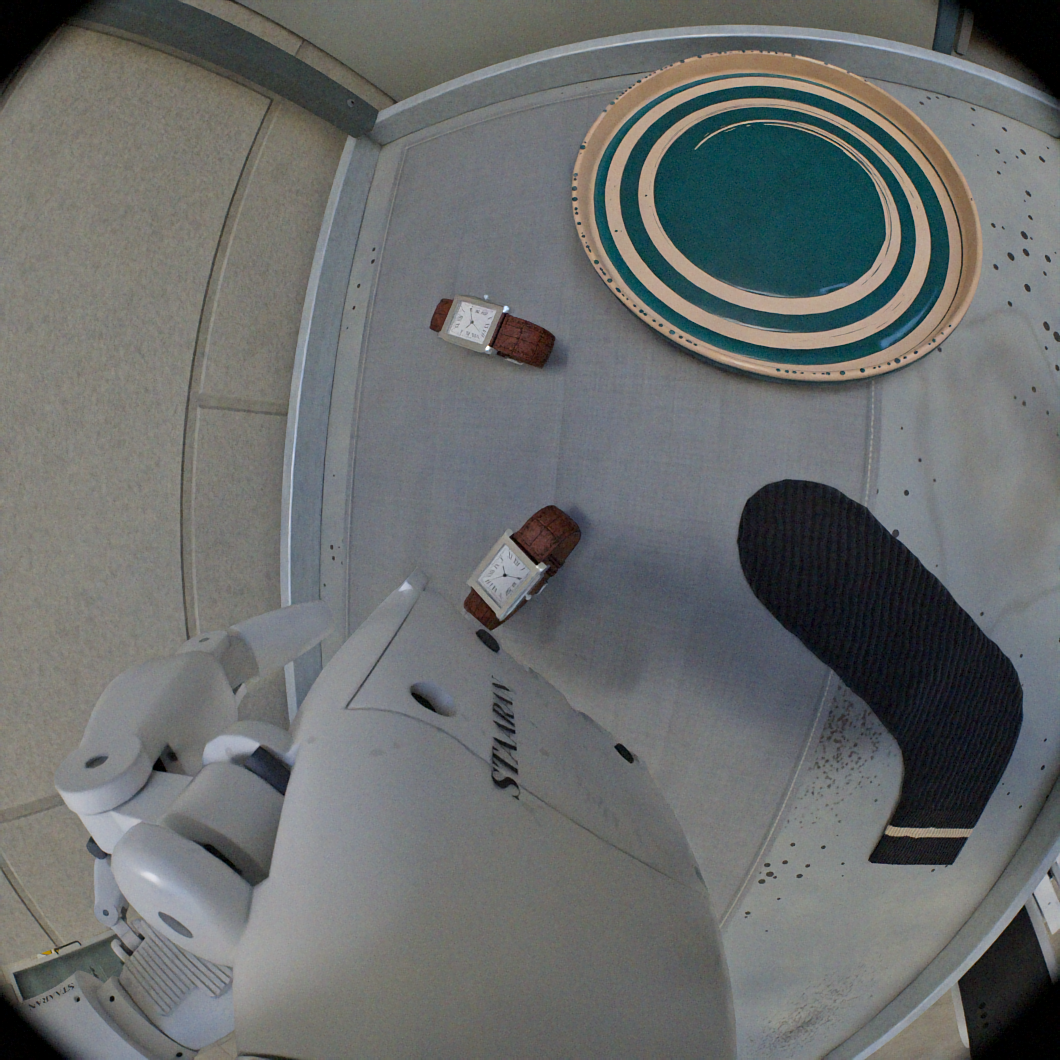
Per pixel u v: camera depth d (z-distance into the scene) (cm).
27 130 6.6
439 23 19.8
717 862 20.9
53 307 14.0
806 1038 16.6
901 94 11.1
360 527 30.9
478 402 25.7
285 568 31.2
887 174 12.8
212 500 27.2
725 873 20.6
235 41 12.5
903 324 14.2
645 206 19.2
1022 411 12.2
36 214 10.5
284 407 31.3
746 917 20.0
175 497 24.6
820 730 18.3
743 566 19.6
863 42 9.3
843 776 17.8
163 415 22.8
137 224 16.9
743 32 12.6
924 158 11.2
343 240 28.8
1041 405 11.5
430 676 5.6
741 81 15.0
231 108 18.3
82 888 15.5
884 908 15.7
